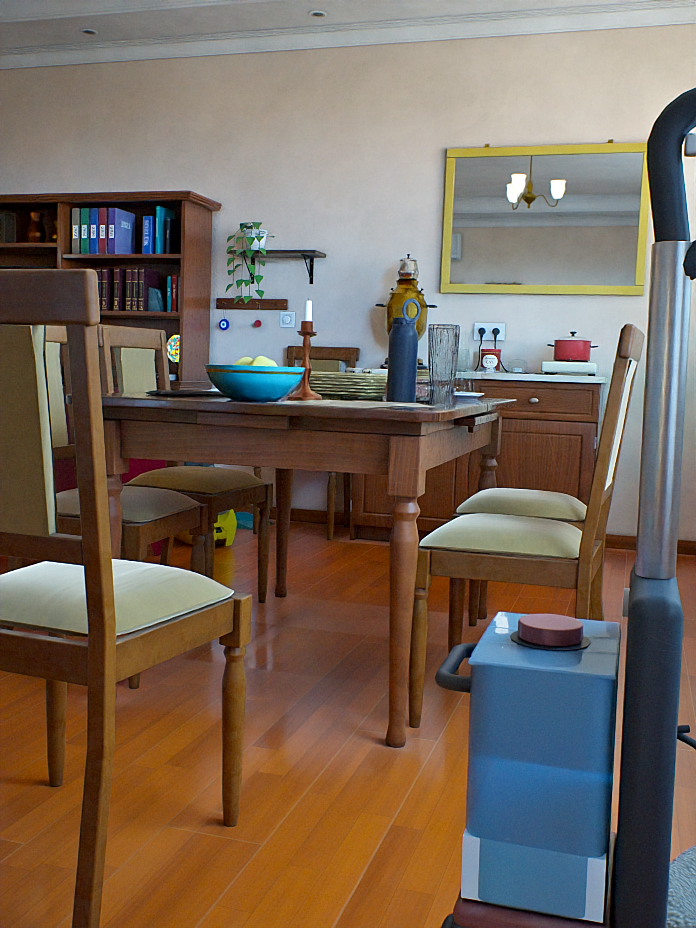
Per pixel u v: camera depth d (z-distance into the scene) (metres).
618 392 2.049
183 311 4.952
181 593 1.582
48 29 5.096
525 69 4.679
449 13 4.666
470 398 2.877
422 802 1.864
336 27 4.876
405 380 2.416
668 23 4.466
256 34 5.010
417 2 4.542
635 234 4.580
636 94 4.540
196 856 1.629
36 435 1.325
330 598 3.498
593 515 2.088
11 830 1.695
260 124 5.101
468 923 0.765
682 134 0.744
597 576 2.435
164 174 5.288
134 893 1.508
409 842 1.704
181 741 2.123
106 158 5.384
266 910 1.474
